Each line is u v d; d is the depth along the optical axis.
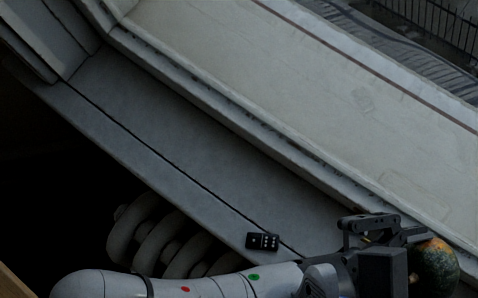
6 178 1.532
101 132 0.977
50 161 1.502
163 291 0.444
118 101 1.003
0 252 1.473
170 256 1.017
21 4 0.843
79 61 1.020
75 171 1.579
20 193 1.549
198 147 0.977
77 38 0.981
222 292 0.478
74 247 1.498
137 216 1.033
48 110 1.297
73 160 1.528
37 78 1.013
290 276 0.521
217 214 0.931
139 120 0.991
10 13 0.831
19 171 1.512
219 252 1.104
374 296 0.460
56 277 1.459
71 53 0.992
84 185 1.574
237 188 0.951
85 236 1.513
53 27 0.926
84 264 1.481
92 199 1.559
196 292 0.465
